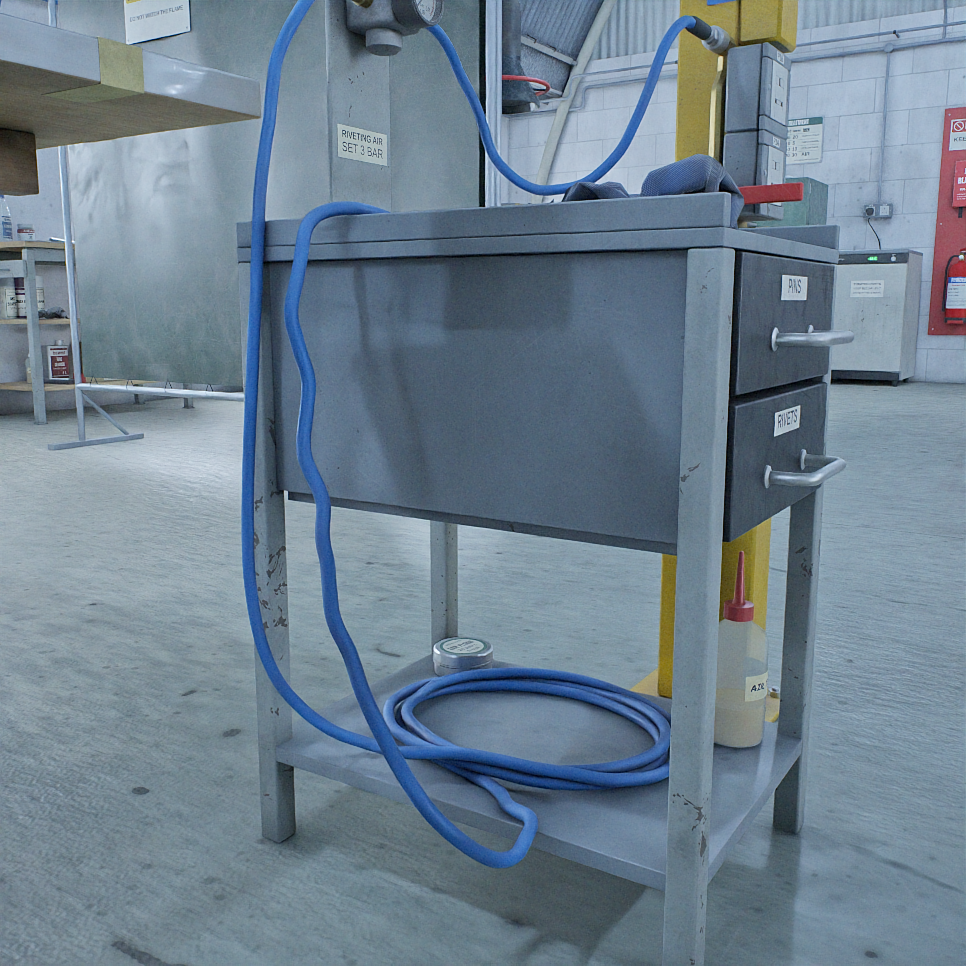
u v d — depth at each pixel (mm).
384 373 807
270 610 903
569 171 7901
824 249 840
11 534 2218
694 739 690
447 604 1152
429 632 1555
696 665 681
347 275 814
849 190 6790
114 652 1464
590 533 740
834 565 1958
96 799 1028
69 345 4900
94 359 3516
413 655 1452
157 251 3256
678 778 701
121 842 946
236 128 2995
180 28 3041
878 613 1653
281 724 929
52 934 807
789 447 790
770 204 1111
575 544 2129
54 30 852
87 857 920
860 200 6762
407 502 814
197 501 2594
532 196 8013
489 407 757
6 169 1124
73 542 2144
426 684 1024
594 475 717
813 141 6865
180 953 784
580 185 724
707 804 708
